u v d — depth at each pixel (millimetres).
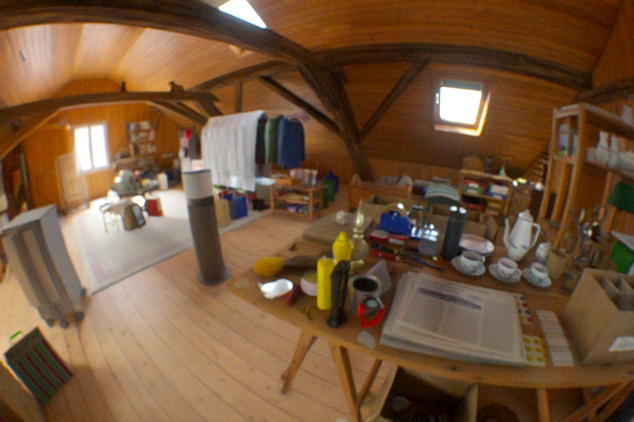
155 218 3140
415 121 3368
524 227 744
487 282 677
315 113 3479
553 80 1371
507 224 788
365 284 632
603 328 212
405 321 517
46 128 2277
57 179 2715
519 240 758
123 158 2654
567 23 770
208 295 1648
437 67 2178
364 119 3787
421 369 414
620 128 568
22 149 1875
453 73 2159
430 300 586
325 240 995
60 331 798
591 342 236
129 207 2589
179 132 4770
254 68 3028
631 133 505
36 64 974
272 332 1359
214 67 3179
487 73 1914
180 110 3581
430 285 655
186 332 1241
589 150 891
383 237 989
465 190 3470
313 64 2169
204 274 1789
